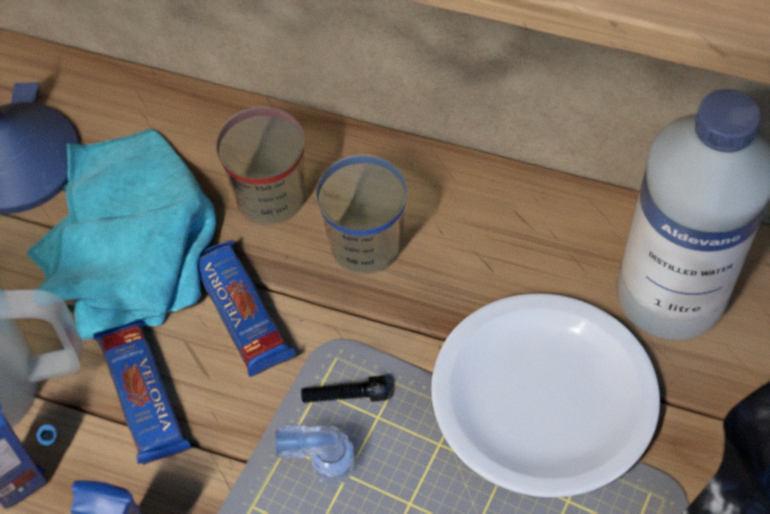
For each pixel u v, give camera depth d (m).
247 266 1.007
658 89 0.929
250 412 0.941
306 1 0.977
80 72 1.116
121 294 0.948
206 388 0.953
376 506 0.898
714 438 0.920
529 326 0.960
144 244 0.967
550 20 0.581
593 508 0.893
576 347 0.953
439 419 0.908
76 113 1.092
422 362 0.959
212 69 1.095
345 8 0.969
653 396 0.917
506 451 0.905
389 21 0.965
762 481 0.883
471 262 1.003
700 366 0.950
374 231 0.938
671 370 0.949
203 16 1.036
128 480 0.916
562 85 0.960
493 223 1.022
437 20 0.946
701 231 0.830
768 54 0.554
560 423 0.919
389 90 1.037
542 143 1.029
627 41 0.576
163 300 0.950
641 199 0.868
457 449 0.895
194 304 0.991
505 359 0.949
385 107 1.058
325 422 0.933
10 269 1.012
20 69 1.120
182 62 1.101
